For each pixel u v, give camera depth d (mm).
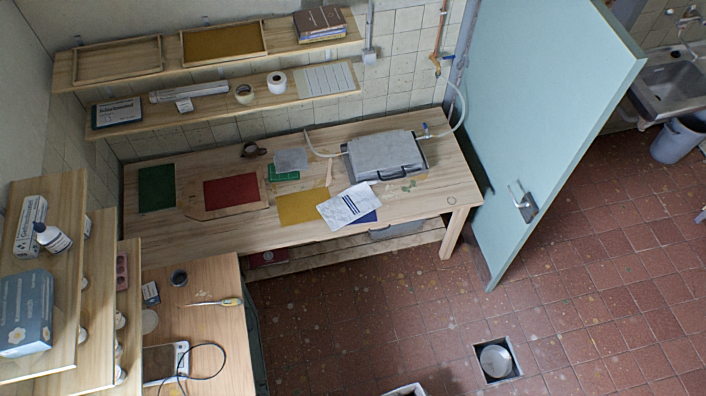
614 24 1657
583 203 3670
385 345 3112
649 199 3687
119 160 2918
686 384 2983
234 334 2250
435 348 3102
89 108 2456
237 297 2344
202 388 2125
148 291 2336
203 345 2223
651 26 3035
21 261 1509
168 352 2174
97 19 2148
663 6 2913
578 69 1862
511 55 2330
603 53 1710
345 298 3279
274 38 2255
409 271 3382
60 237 1477
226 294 2352
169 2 2161
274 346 3111
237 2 2239
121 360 1857
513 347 3104
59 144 2153
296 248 3247
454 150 2911
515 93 2364
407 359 3066
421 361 3059
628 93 3259
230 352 2206
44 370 1336
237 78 2565
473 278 3353
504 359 3170
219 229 2631
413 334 3150
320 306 3250
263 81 2552
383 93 2971
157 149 2915
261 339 3135
